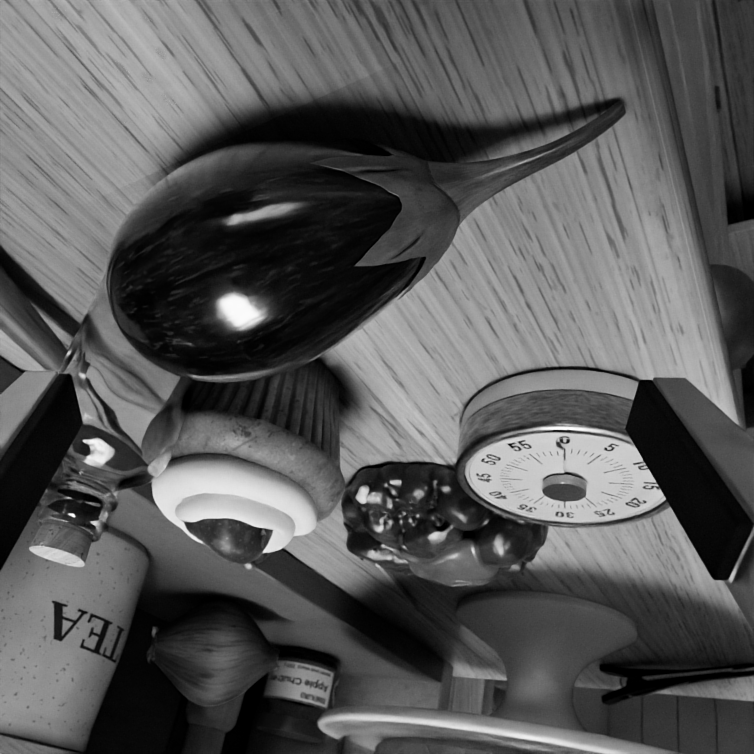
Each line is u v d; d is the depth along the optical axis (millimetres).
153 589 535
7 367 310
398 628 580
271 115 174
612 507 268
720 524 80
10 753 351
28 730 360
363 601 531
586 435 229
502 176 156
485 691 878
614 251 190
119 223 219
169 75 170
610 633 443
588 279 201
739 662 479
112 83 175
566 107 157
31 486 90
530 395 236
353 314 164
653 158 164
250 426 228
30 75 178
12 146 200
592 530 344
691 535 87
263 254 152
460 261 204
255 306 156
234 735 688
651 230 182
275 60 161
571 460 245
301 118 173
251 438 228
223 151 163
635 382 233
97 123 187
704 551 83
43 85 180
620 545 353
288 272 153
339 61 158
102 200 212
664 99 156
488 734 351
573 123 160
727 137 1074
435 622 542
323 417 253
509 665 464
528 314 218
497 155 171
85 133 191
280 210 150
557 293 208
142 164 196
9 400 96
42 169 206
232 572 452
